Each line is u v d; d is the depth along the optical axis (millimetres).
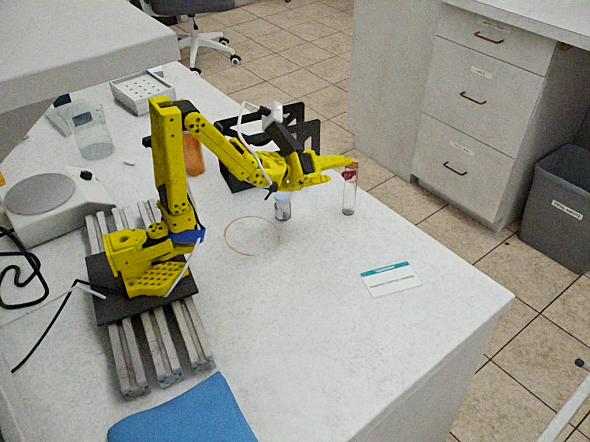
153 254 680
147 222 804
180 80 1238
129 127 1074
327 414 597
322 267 774
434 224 2210
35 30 340
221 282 750
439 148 2114
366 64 2304
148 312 672
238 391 619
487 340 782
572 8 1615
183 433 569
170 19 3876
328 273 764
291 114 937
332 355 657
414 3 1949
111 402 608
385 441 695
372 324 694
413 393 654
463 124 1960
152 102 579
